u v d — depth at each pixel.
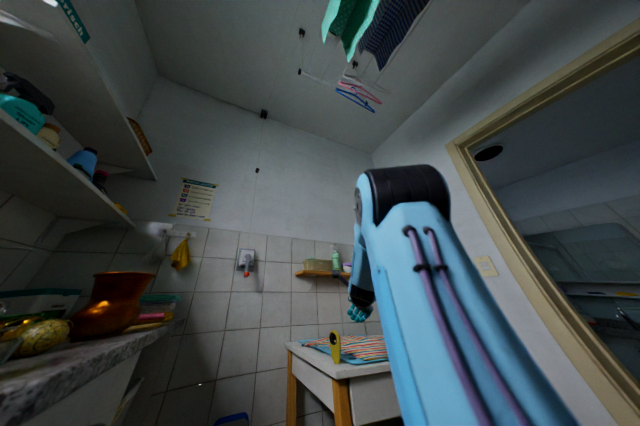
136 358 0.507
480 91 1.443
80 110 0.827
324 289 1.401
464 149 1.515
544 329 1.033
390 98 1.791
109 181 1.158
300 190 1.713
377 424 1.192
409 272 0.176
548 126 2.188
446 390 0.136
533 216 2.891
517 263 1.114
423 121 1.810
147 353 0.910
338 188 1.925
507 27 1.408
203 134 1.549
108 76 1.109
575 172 2.696
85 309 0.461
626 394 0.894
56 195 0.775
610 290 2.403
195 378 0.953
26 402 0.209
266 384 1.047
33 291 0.749
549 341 1.020
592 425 0.944
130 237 1.076
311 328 1.252
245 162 1.599
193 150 1.453
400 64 1.554
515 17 1.388
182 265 1.028
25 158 0.600
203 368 0.976
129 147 0.992
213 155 1.504
